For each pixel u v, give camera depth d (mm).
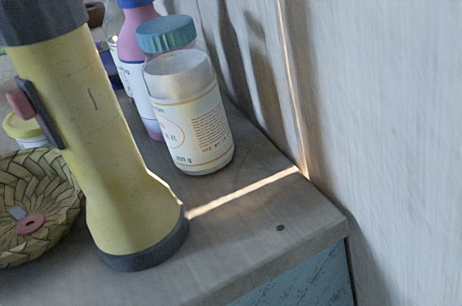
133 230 284
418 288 321
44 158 363
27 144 375
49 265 298
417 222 280
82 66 226
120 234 280
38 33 199
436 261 282
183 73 329
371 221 337
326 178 374
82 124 238
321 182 388
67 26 210
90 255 309
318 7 266
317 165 379
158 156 414
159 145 429
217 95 369
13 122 376
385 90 245
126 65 376
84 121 238
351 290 436
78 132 239
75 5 214
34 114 222
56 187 359
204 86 350
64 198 350
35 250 286
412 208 277
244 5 366
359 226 361
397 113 245
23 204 345
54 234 287
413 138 243
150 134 430
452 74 197
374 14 224
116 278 293
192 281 296
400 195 282
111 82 503
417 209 273
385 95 247
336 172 351
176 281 295
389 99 246
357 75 263
